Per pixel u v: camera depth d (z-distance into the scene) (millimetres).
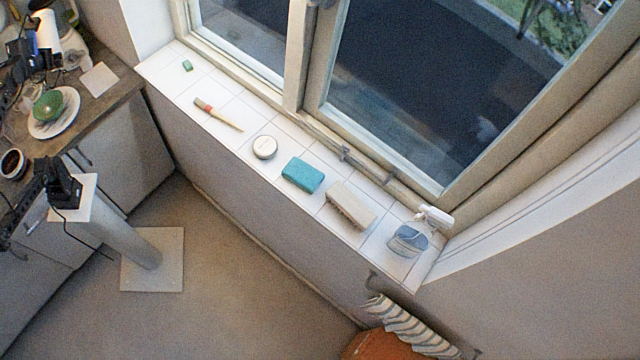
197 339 1620
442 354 999
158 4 987
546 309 563
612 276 387
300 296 1801
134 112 1334
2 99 580
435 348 986
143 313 1631
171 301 1687
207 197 1915
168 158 1783
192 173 1805
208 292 1742
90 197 967
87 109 1124
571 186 394
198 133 1210
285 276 1840
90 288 1631
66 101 1123
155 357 1537
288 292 1803
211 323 1670
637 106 341
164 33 1105
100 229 1102
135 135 1431
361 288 1258
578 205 384
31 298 1318
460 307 817
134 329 1583
